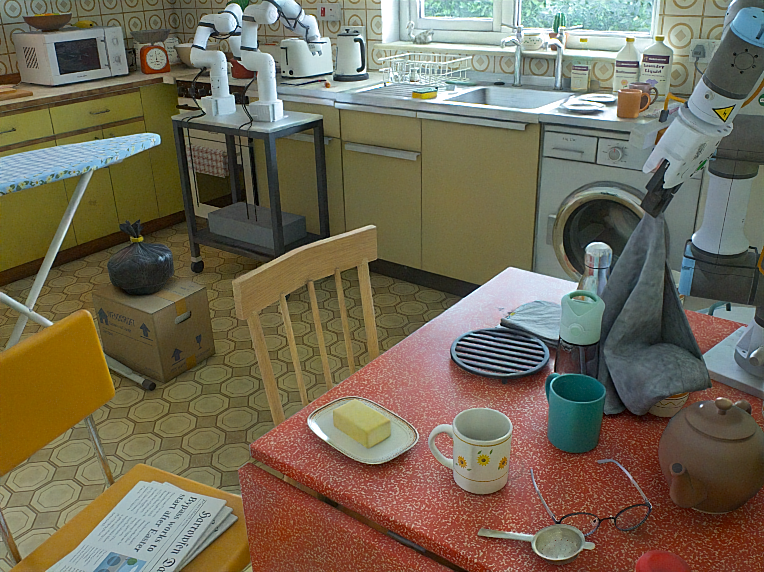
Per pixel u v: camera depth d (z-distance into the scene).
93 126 3.714
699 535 0.893
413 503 0.967
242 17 3.070
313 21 3.185
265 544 1.117
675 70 2.849
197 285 2.770
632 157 2.523
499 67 3.320
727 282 1.173
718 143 0.990
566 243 2.775
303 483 1.043
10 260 3.508
